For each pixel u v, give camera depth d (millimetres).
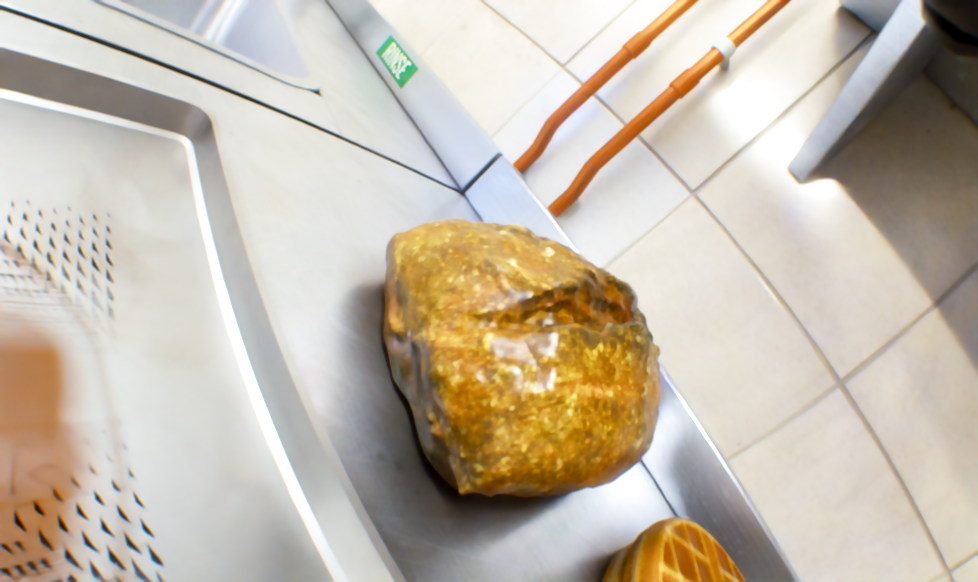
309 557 92
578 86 387
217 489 86
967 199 205
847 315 258
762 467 283
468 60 463
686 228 329
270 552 85
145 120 131
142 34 166
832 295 265
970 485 190
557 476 137
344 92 361
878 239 246
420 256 169
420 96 475
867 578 224
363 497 121
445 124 450
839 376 258
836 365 260
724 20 311
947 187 214
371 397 153
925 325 224
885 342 240
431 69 482
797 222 281
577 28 390
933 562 196
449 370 136
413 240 179
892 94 215
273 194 184
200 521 77
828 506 251
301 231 184
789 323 282
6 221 70
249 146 191
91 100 109
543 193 401
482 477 127
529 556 156
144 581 59
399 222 271
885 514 226
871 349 246
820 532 251
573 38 392
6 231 69
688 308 325
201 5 455
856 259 255
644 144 352
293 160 217
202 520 78
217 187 136
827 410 261
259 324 116
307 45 374
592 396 141
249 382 113
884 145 242
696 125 326
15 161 78
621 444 154
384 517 122
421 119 470
